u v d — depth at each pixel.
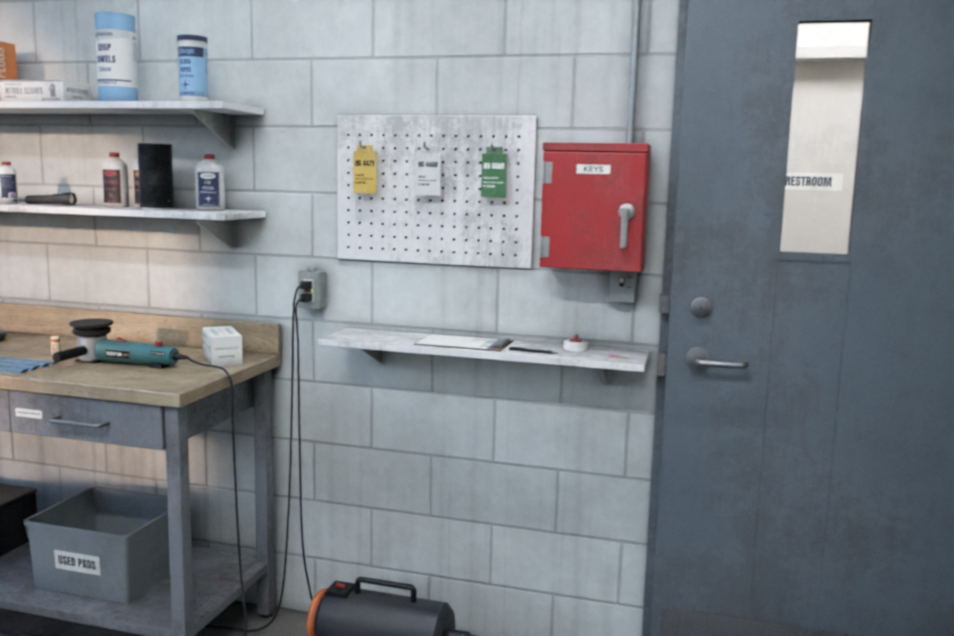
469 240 2.509
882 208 2.157
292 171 2.641
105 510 2.830
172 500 2.295
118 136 2.789
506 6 2.391
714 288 2.297
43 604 2.491
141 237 2.823
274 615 2.713
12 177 2.693
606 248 2.257
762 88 2.191
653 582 2.466
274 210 2.678
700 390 2.348
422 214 2.536
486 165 2.418
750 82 2.196
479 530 2.652
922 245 2.145
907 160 2.126
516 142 2.429
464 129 2.463
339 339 2.477
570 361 2.288
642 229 2.226
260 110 2.608
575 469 2.539
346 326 2.671
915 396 2.202
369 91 2.536
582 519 2.556
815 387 2.265
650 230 2.376
